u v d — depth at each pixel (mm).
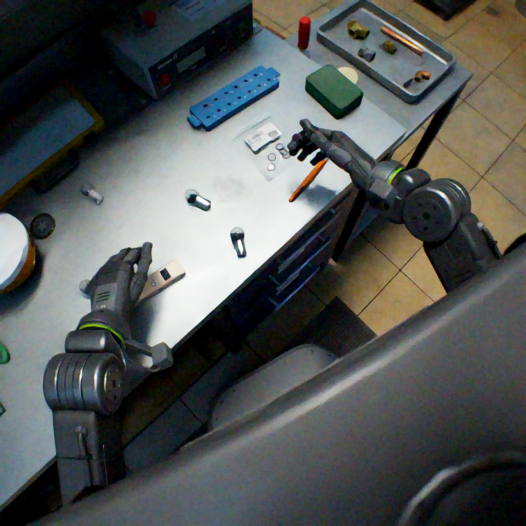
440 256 463
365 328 1447
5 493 522
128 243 649
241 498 106
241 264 635
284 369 1162
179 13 692
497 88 1812
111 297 483
